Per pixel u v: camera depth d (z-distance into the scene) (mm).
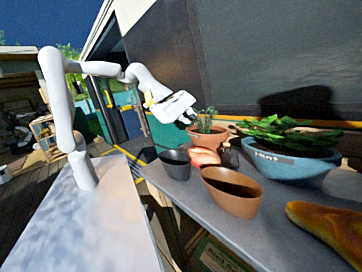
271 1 307
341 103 278
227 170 265
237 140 421
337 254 161
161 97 334
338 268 151
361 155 246
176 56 567
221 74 448
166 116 332
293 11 288
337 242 157
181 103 377
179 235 435
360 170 253
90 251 275
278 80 343
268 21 322
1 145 3146
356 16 236
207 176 280
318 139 212
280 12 302
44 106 2914
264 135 295
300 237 183
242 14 355
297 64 309
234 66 410
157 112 349
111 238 291
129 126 2083
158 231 701
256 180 287
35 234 341
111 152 1796
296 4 282
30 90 3661
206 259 400
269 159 257
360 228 160
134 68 385
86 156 466
